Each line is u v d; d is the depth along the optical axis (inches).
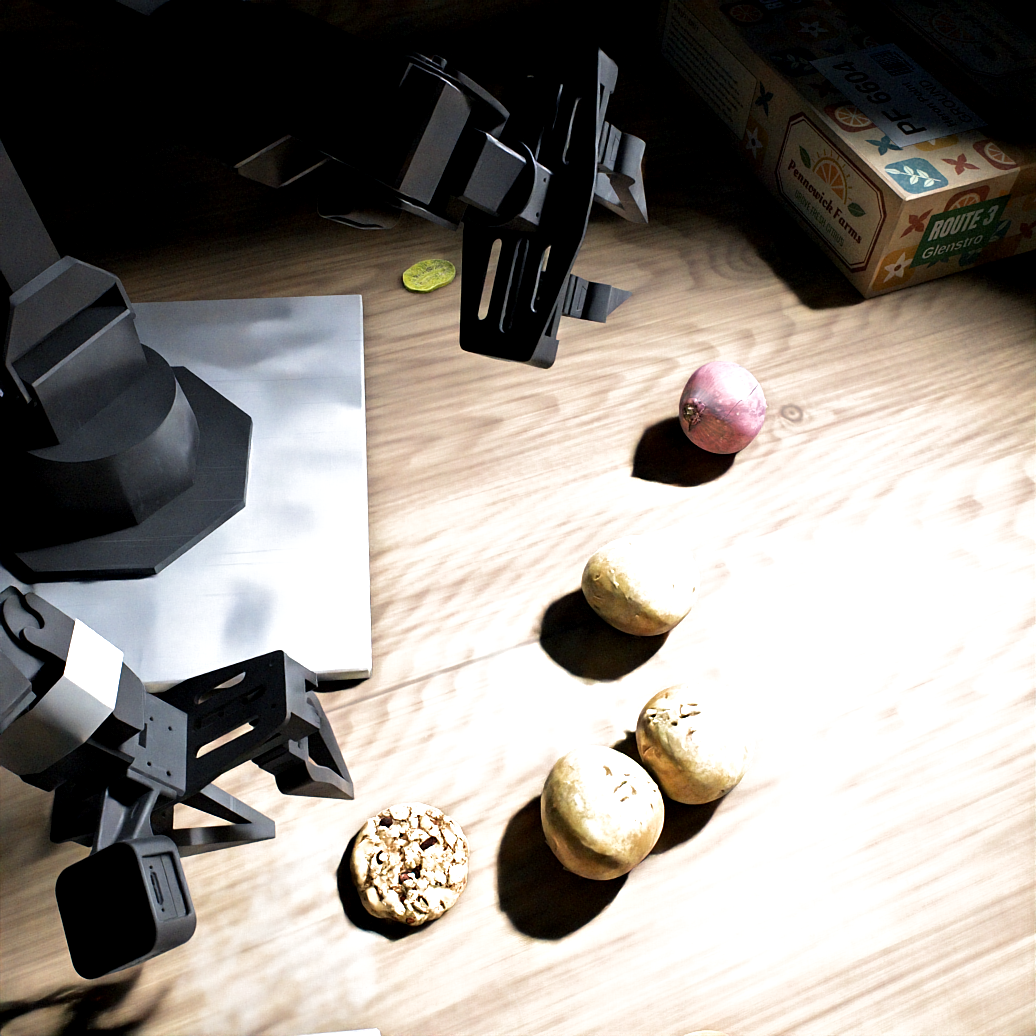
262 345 36.52
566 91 19.81
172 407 30.45
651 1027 24.74
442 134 16.50
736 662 30.54
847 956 25.83
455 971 25.33
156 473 30.82
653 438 35.45
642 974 25.43
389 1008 24.79
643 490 34.14
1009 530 33.68
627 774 26.14
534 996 25.06
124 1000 24.70
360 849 26.44
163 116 17.29
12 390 28.08
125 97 45.94
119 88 45.73
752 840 27.46
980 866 27.26
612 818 25.30
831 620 31.48
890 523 33.69
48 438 29.56
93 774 18.55
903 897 26.72
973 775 28.73
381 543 32.57
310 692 21.97
